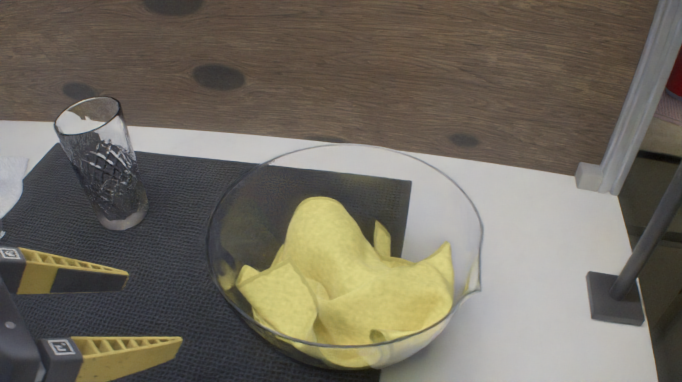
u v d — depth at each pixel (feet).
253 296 1.535
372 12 1.804
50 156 2.386
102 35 2.144
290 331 1.523
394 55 1.917
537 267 1.759
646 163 2.349
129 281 1.803
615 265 1.742
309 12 1.865
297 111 2.234
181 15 1.992
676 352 3.035
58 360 0.900
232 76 2.172
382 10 1.788
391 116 2.133
